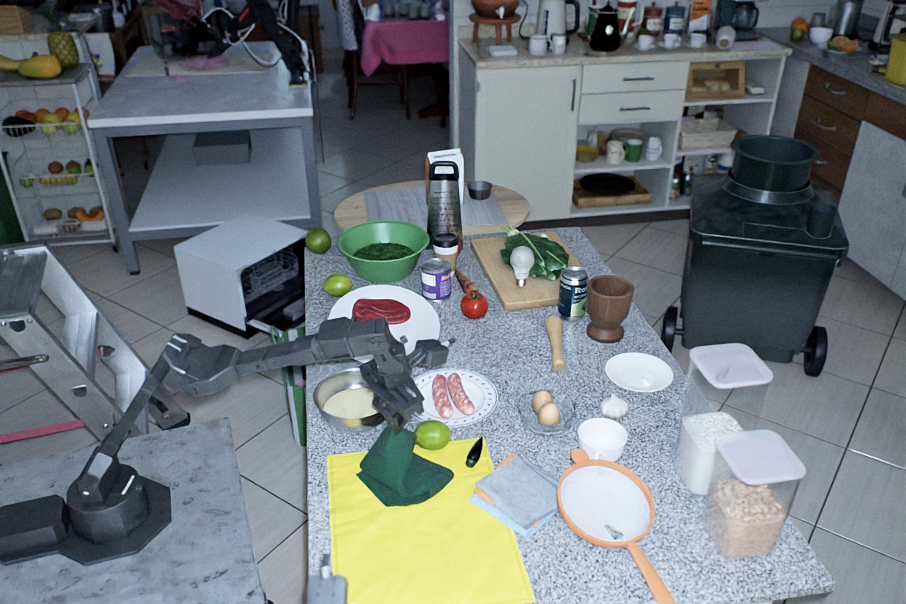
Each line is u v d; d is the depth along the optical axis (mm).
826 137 3593
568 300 1787
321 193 4478
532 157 3761
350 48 5361
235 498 1484
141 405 1276
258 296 3205
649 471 1394
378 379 1301
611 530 1275
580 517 1300
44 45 3570
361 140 5265
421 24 4808
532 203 3890
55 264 2233
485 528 1278
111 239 3763
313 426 1500
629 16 3578
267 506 2379
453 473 1374
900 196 3160
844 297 3468
